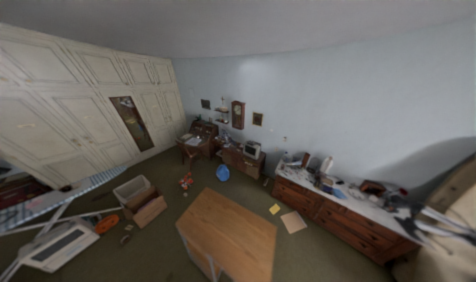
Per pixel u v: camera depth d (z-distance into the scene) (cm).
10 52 194.5
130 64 273.2
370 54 138.8
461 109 129.8
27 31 198.0
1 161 244.4
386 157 166.1
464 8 95.6
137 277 165.2
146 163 340.1
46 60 209.3
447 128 136.9
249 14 67.8
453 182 142.0
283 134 232.0
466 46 118.5
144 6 68.3
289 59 178.0
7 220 154.6
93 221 215.3
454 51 120.8
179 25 88.1
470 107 127.8
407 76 133.8
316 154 212.2
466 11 101.9
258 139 273.1
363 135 167.8
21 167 221.5
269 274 99.9
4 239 215.7
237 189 268.3
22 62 199.8
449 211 140.8
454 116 132.6
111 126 275.3
